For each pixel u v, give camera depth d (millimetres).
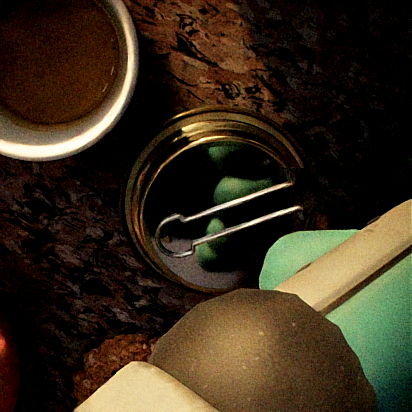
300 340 54
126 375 59
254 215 205
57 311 279
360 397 54
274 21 219
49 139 196
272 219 203
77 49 199
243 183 200
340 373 54
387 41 218
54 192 255
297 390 53
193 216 205
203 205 205
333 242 123
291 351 54
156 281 270
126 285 271
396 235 64
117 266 268
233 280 216
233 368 54
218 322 58
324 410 53
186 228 209
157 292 272
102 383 282
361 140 236
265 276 132
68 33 197
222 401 53
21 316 282
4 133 194
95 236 262
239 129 203
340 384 54
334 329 57
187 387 56
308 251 125
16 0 193
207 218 206
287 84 229
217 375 54
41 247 266
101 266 268
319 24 218
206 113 207
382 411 57
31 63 202
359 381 55
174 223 208
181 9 220
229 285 216
